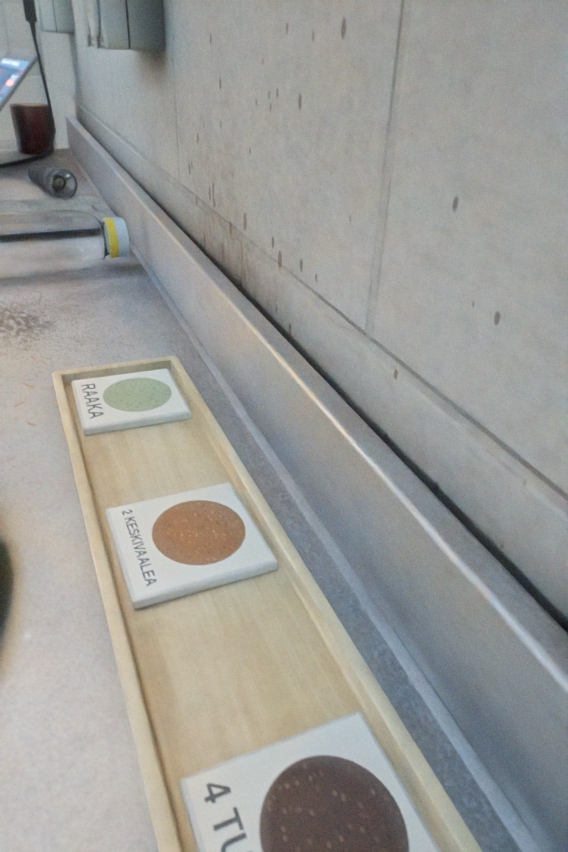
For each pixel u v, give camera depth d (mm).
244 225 464
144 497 357
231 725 240
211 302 489
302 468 361
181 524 329
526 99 194
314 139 334
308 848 198
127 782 224
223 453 388
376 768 221
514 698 209
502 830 215
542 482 216
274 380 381
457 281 241
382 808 210
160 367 490
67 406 421
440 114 234
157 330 570
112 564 311
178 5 526
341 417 311
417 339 274
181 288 581
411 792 221
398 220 272
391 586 280
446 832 204
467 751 239
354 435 297
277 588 301
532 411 215
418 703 256
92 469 378
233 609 289
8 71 1154
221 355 488
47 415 437
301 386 342
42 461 390
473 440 248
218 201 514
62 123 1813
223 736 236
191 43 510
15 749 233
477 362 238
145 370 486
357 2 273
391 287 286
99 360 513
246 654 268
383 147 273
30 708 247
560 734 190
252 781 216
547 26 182
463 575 225
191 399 445
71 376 465
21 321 576
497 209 214
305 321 387
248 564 305
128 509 337
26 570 310
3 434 414
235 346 447
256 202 432
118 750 234
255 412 429
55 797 219
